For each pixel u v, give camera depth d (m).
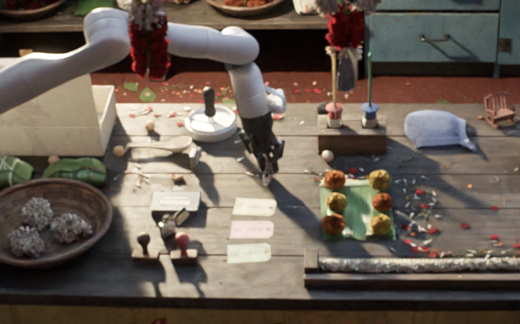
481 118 2.995
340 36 2.057
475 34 4.418
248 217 2.692
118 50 2.447
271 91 2.683
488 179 2.773
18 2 4.634
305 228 2.649
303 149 2.913
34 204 2.691
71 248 2.613
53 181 2.754
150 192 2.790
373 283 2.458
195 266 2.555
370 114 2.847
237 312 2.487
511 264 2.477
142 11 2.049
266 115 2.698
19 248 2.568
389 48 4.480
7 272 2.563
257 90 2.659
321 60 4.718
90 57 2.448
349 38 2.069
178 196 2.741
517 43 4.427
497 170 2.802
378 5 4.379
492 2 4.335
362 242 2.598
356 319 2.475
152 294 2.484
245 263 2.557
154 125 3.005
